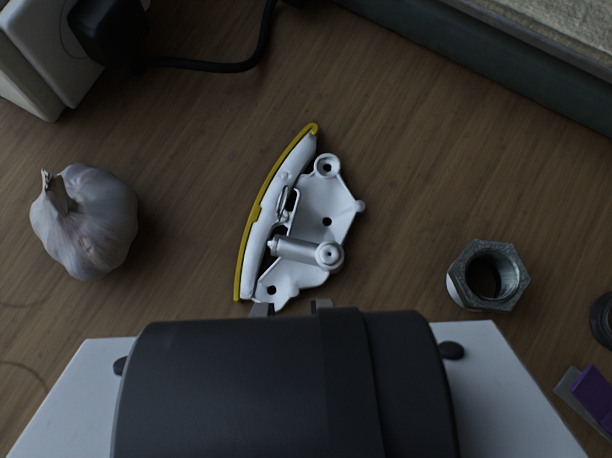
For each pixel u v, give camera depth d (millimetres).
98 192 284
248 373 90
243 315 311
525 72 319
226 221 325
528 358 307
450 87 348
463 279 288
